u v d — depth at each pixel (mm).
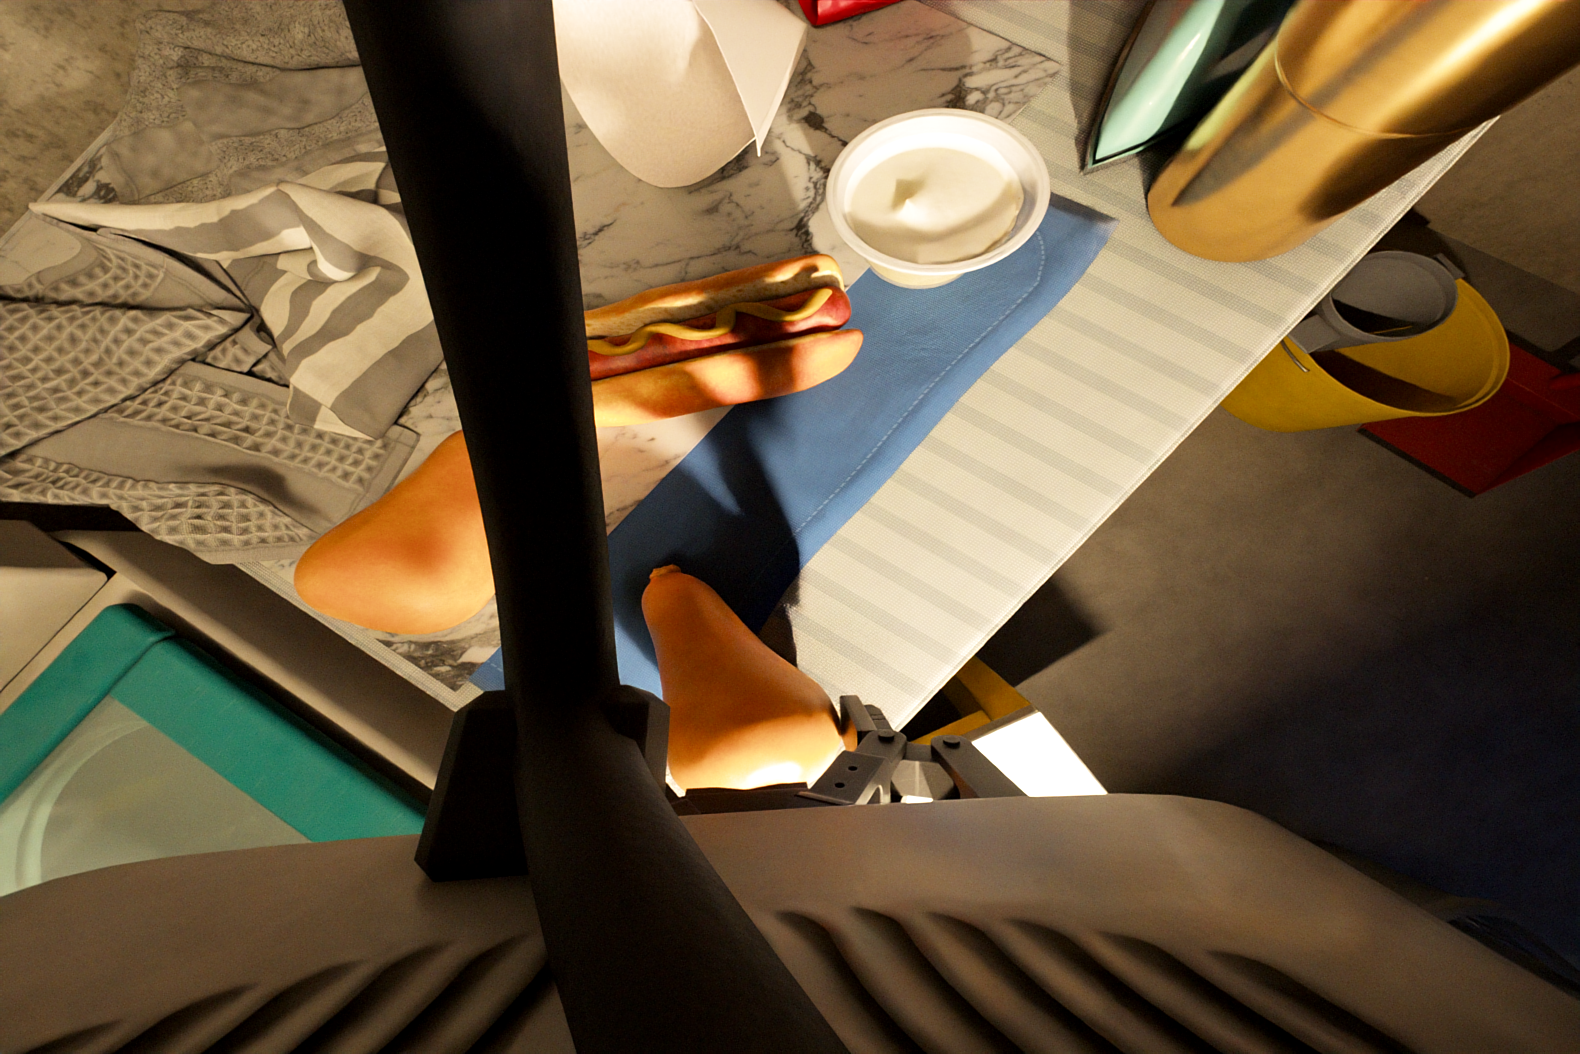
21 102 274
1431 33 133
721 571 240
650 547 244
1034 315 237
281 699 329
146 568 353
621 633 242
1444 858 977
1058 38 246
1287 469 1047
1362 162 171
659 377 203
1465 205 993
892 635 233
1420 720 997
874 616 234
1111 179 240
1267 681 1022
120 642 316
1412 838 984
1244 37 198
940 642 231
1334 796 999
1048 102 244
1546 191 914
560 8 226
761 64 205
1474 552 1010
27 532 337
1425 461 1026
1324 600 1025
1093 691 1046
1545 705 982
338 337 247
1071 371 235
